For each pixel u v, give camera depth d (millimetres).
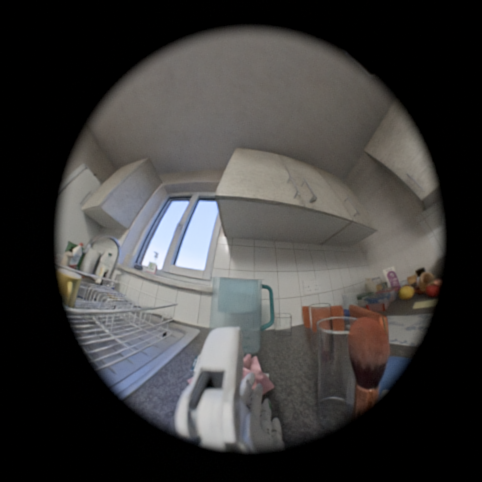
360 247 737
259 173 445
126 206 478
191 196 984
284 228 501
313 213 385
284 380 104
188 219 797
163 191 882
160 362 97
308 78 254
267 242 621
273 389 87
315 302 462
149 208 722
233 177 399
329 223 434
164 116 442
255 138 740
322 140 645
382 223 510
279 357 180
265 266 544
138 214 615
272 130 664
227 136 719
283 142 748
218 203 364
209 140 735
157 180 775
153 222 764
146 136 524
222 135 707
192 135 664
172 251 615
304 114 497
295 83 310
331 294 488
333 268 580
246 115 564
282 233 545
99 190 323
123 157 580
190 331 279
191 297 415
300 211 383
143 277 402
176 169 950
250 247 591
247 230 530
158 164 834
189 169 983
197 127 610
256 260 556
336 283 526
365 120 324
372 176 550
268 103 472
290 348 215
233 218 444
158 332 203
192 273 569
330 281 531
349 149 618
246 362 139
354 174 769
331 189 520
